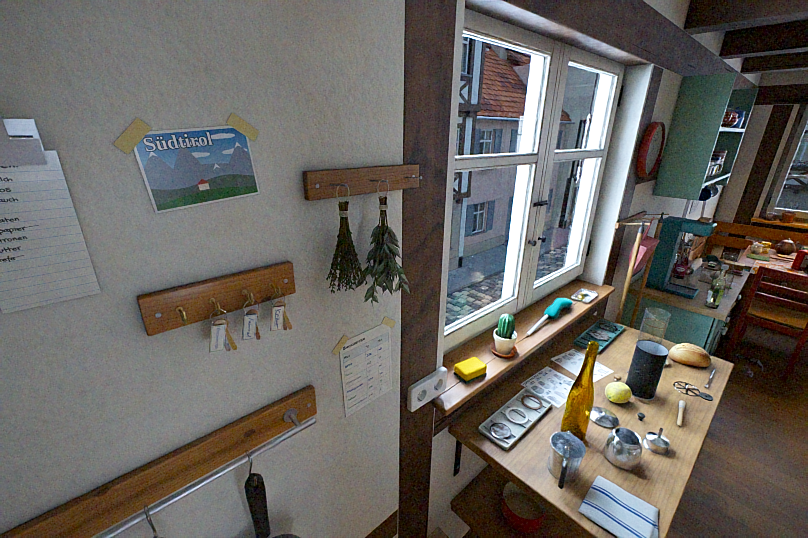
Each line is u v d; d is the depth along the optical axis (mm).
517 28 1046
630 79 1643
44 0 378
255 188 575
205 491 665
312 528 896
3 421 448
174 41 458
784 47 2083
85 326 477
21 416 458
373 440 965
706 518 1807
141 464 574
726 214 4052
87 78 415
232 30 497
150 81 453
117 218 469
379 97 685
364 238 755
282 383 715
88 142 430
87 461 522
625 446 1049
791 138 3628
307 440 803
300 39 560
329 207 678
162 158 482
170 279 530
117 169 455
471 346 1386
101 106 429
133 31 430
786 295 3539
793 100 3495
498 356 1317
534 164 1329
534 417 1248
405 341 939
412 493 1181
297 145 603
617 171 1768
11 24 368
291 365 718
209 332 590
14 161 389
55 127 409
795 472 2061
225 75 506
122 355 515
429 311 973
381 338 873
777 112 3590
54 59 394
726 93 1797
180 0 451
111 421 529
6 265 409
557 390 1383
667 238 2190
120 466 554
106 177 450
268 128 565
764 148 3714
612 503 956
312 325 726
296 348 715
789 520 1803
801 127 3536
